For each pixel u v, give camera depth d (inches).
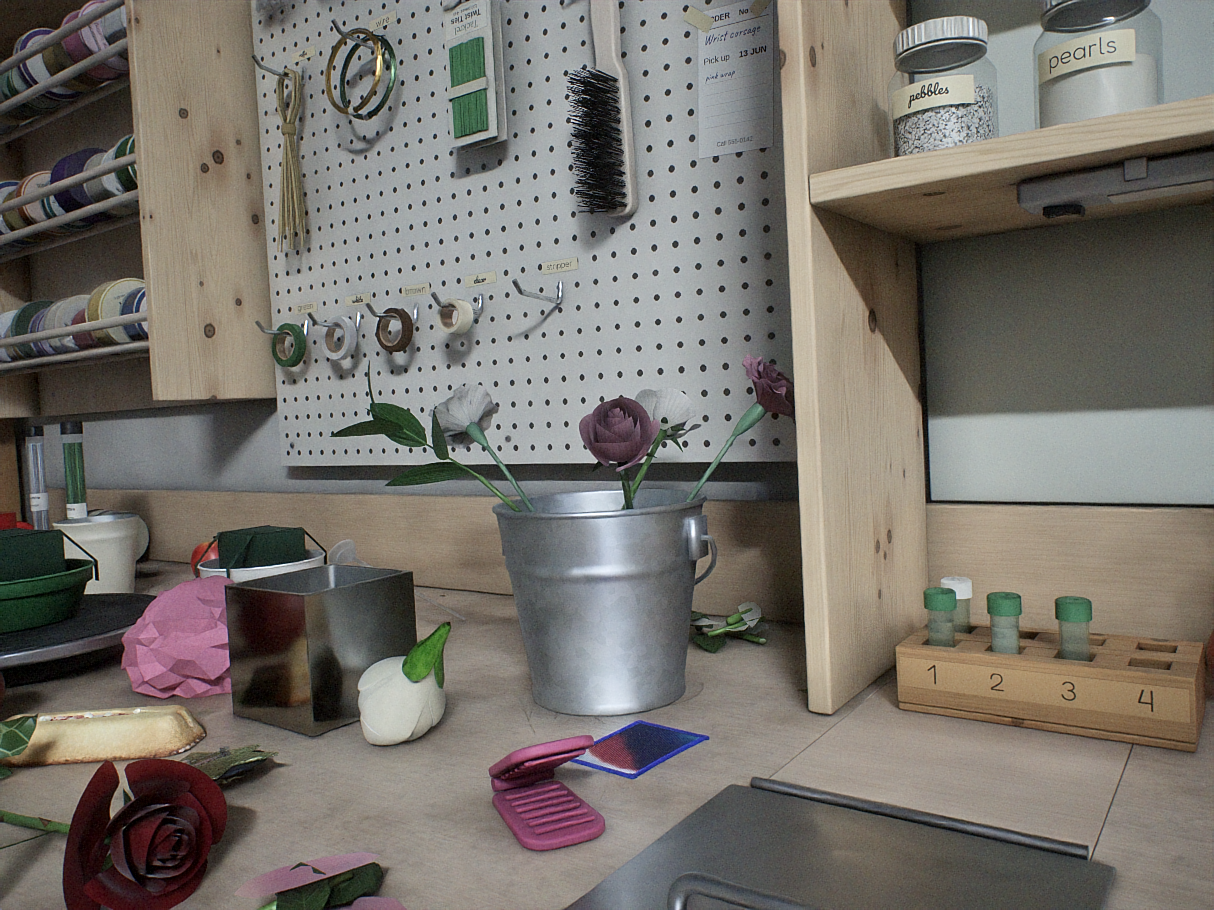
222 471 59.17
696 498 29.03
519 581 26.94
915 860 17.02
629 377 38.98
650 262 38.04
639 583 25.79
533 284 41.68
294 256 51.40
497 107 40.88
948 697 24.75
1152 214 28.43
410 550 47.99
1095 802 19.34
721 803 19.86
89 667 34.74
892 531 29.57
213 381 50.83
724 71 35.57
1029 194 22.87
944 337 32.22
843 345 26.51
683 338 37.36
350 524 50.63
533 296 39.11
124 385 64.14
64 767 24.54
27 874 18.64
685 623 27.38
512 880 17.38
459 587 46.09
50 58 55.98
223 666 29.74
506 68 41.82
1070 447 30.14
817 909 13.30
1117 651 23.91
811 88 25.02
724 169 35.85
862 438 27.58
